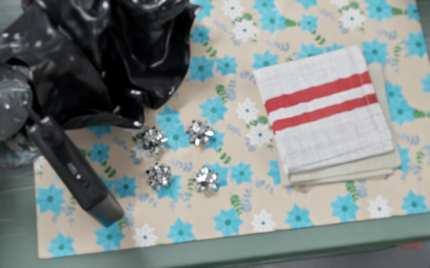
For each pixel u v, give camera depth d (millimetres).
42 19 578
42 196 594
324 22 644
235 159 606
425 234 590
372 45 638
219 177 601
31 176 600
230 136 611
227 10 646
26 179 600
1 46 583
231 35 639
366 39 639
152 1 593
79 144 608
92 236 585
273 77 614
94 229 587
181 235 586
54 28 567
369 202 596
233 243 586
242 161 605
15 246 583
